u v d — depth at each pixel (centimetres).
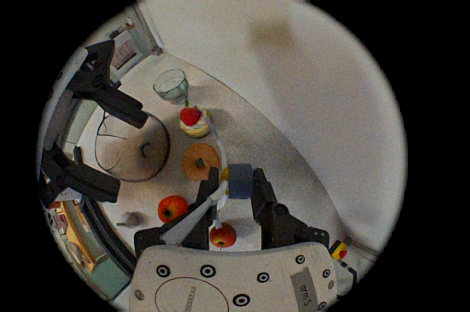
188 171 24.7
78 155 27.0
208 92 29.4
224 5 5.4
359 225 14.3
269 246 5.2
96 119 30.4
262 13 5.0
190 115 22.0
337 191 20.9
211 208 7.4
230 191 9.8
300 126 20.4
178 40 20.5
